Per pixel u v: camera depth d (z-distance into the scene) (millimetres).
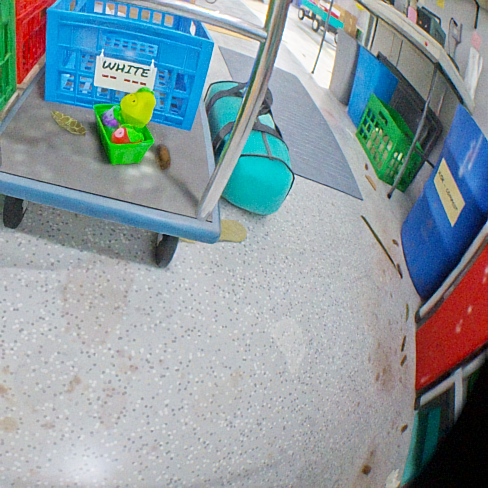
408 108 669
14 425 376
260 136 616
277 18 227
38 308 525
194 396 384
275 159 569
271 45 249
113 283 556
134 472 300
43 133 586
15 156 542
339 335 375
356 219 601
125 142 496
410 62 599
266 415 315
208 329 471
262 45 259
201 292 527
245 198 599
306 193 695
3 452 341
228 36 1642
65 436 361
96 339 481
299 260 544
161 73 779
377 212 605
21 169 520
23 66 784
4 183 508
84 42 562
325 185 712
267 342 425
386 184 701
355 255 513
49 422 379
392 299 358
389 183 693
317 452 186
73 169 519
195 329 475
